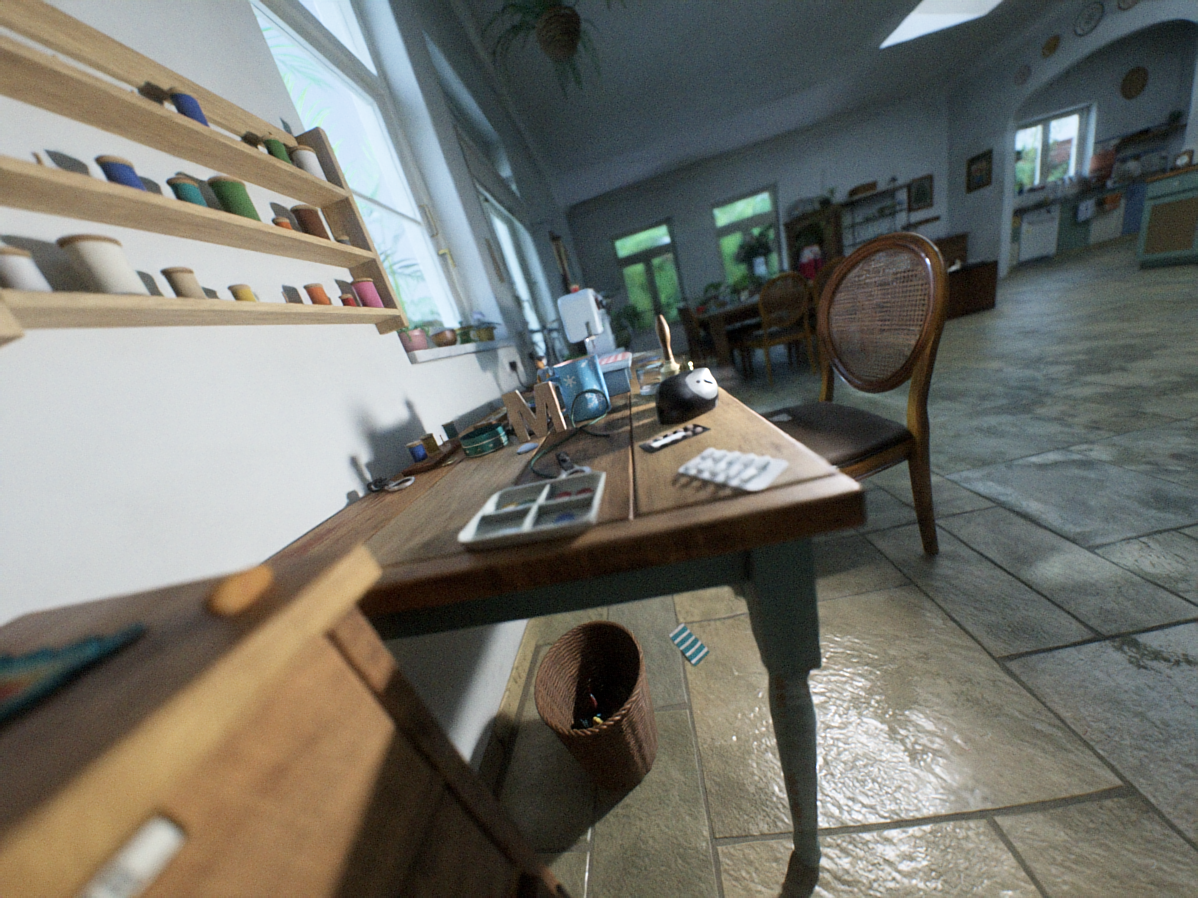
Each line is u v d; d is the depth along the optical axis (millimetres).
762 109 4260
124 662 145
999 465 1240
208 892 113
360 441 645
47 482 290
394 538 386
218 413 435
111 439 336
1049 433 1321
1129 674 593
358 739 181
